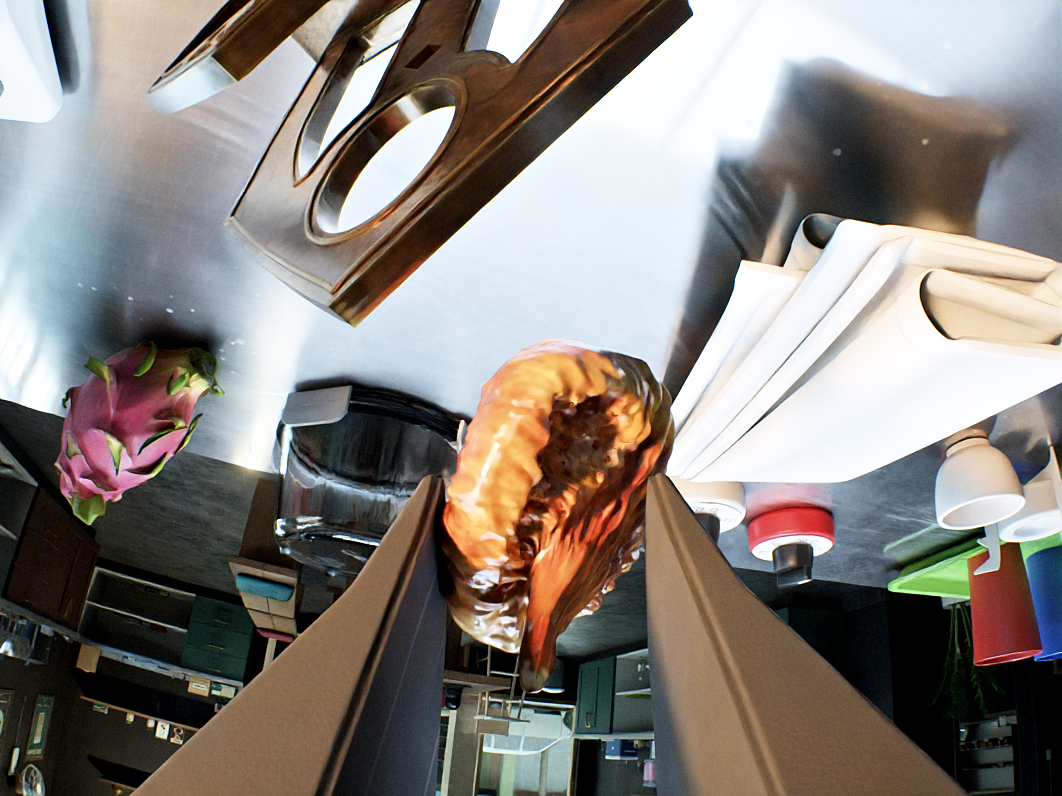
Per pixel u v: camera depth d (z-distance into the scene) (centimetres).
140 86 19.0
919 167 19.4
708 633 6.3
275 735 5.0
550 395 7.9
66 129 20.5
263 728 5.1
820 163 20.2
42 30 15.5
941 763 303.4
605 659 574.3
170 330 33.1
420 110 10.2
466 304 29.3
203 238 26.3
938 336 15.7
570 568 8.4
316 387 37.2
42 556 319.9
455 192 7.5
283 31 6.6
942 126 17.7
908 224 21.8
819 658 5.7
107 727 489.6
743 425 28.6
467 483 8.0
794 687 5.4
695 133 20.0
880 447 28.3
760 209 22.5
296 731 5.1
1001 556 49.2
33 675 406.7
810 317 20.6
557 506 8.5
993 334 18.1
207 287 29.5
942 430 24.5
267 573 248.6
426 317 30.4
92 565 410.7
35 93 17.1
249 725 5.1
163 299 30.5
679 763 7.2
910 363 17.5
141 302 30.9
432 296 29.0
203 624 527.7
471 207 7.7
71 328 33.6
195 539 392.4
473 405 37.4
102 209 24.7
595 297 28.1
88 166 22.4
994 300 16.4
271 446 45.5
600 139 20.7
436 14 11.8
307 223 9.2
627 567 10.9
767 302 21.8
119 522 388.6
